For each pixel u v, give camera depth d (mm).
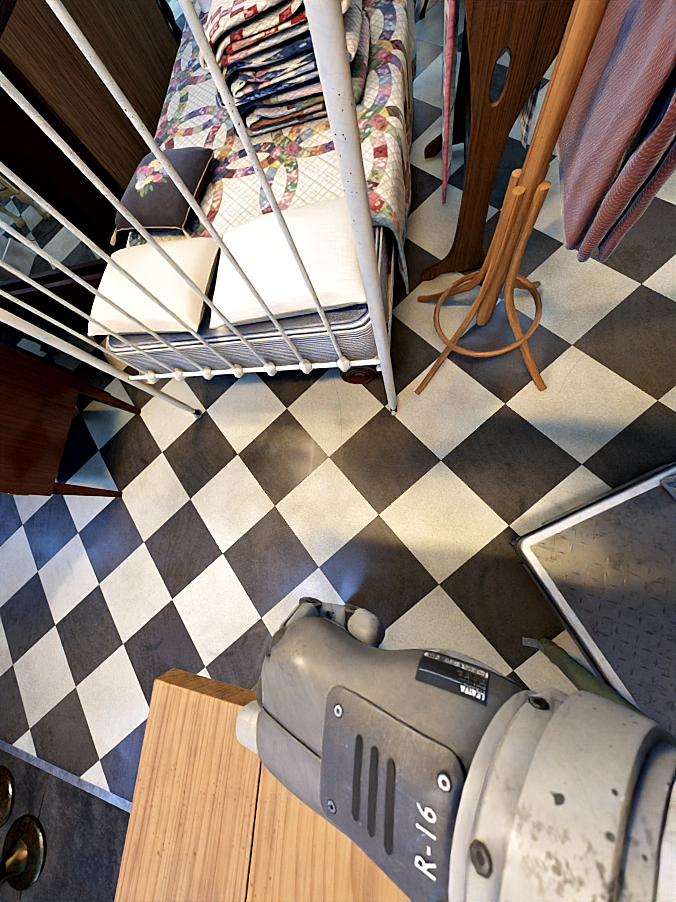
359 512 1093
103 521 1424
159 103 1429
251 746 133
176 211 863
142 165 926
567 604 724
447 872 62
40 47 984
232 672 1097
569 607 722
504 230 658
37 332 780
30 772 1243
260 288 674
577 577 729
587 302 1029
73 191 1279
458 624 932
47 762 1230
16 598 1474
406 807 68
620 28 420
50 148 1126
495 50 615
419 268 1240
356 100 817
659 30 337
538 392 1011
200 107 1060
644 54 365
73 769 1191
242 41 731
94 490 1297
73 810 1154
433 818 64
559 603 729
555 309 1053
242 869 293
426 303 1197
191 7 248
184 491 1330
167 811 325
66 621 1358
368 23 851
